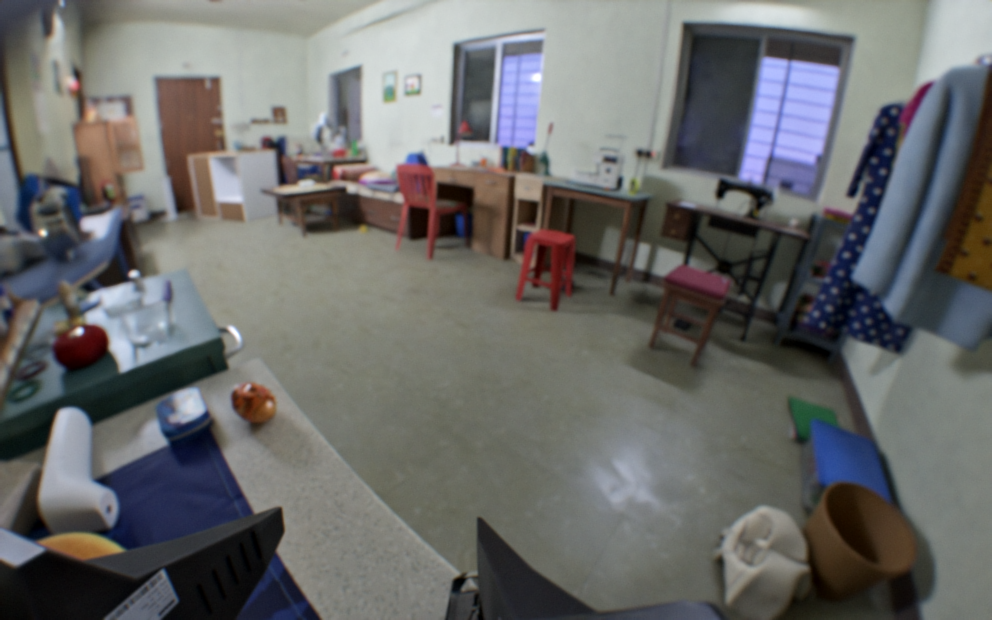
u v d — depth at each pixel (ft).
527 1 8.685
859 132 5.365
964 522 1.631
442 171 10.480
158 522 0.529
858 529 2.429
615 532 2.962
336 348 5.330
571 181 9.110
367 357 5.213
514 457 3.764
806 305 6.198
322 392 4.357
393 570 0.580
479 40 10.308
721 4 6.069
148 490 0.585
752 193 6.246
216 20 11.394
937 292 2.142
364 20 12.922
